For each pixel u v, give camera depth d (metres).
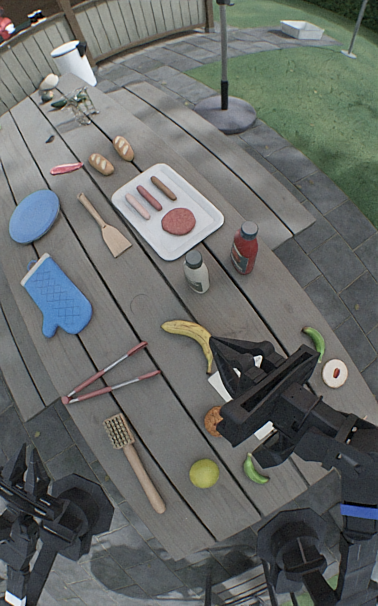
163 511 0.592
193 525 0.601
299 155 1.527
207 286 0.646
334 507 1.177
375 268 1.362
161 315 0.692
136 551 1.276
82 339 0.707
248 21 1.991
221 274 0.690
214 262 0.697
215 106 1.575
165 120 1.161
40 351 0.718
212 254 0.719
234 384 0.285
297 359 0.276
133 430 0.664
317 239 1.428
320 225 1.438
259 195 1.033
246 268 0.629
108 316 0.708
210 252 0.724
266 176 1.044
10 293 1.102
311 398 0.233
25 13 1.421
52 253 0.761
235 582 1.043
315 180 1.485
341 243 1.408
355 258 1.386
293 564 0.437
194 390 0.655
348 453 0.180
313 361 0.275
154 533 0.608
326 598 0.197
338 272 1.387
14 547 0.334
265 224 1.010
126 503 1.331
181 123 1.145
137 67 1.902
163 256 0.700
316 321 0.645
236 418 0.210
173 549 0.594
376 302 1.334
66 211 0.781
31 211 0.786
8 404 1.497
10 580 0.310
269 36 1.875
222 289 0.684
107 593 1.237
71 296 0.706
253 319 0.664
